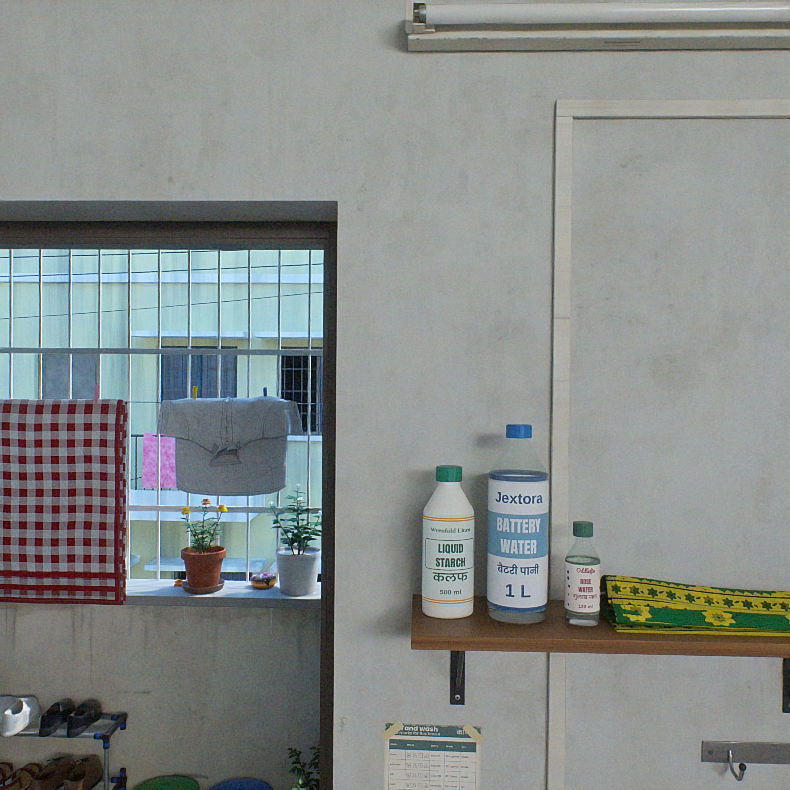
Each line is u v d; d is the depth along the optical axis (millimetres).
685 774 1125
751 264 1110
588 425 1122
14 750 2937
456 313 1127
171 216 1249
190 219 1271
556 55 1116
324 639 1283
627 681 1126
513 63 1119
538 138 1119
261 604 2843
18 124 1147
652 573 1122
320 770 1286
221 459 2688
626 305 1118
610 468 1122
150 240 1283
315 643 2888
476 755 1134
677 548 1120
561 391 1111
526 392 1125
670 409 1118
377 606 1138
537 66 1117
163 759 2916
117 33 1139
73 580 2697
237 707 2903
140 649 2913
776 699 1118
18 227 1291
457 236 1125
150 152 1140
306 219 1262
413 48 1113
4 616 2931
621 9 1038
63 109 1144
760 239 1109
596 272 1119
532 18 1048
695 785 1124
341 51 1127
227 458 2690
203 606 2852
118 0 1138
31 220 1290
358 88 1127
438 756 1137
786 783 1120
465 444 1129
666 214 1114
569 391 1112
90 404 2694
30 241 1291
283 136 1132
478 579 1132
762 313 1111
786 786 1120
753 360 1112
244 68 1133
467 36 1081
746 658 1119
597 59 1114
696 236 1113
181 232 1281
